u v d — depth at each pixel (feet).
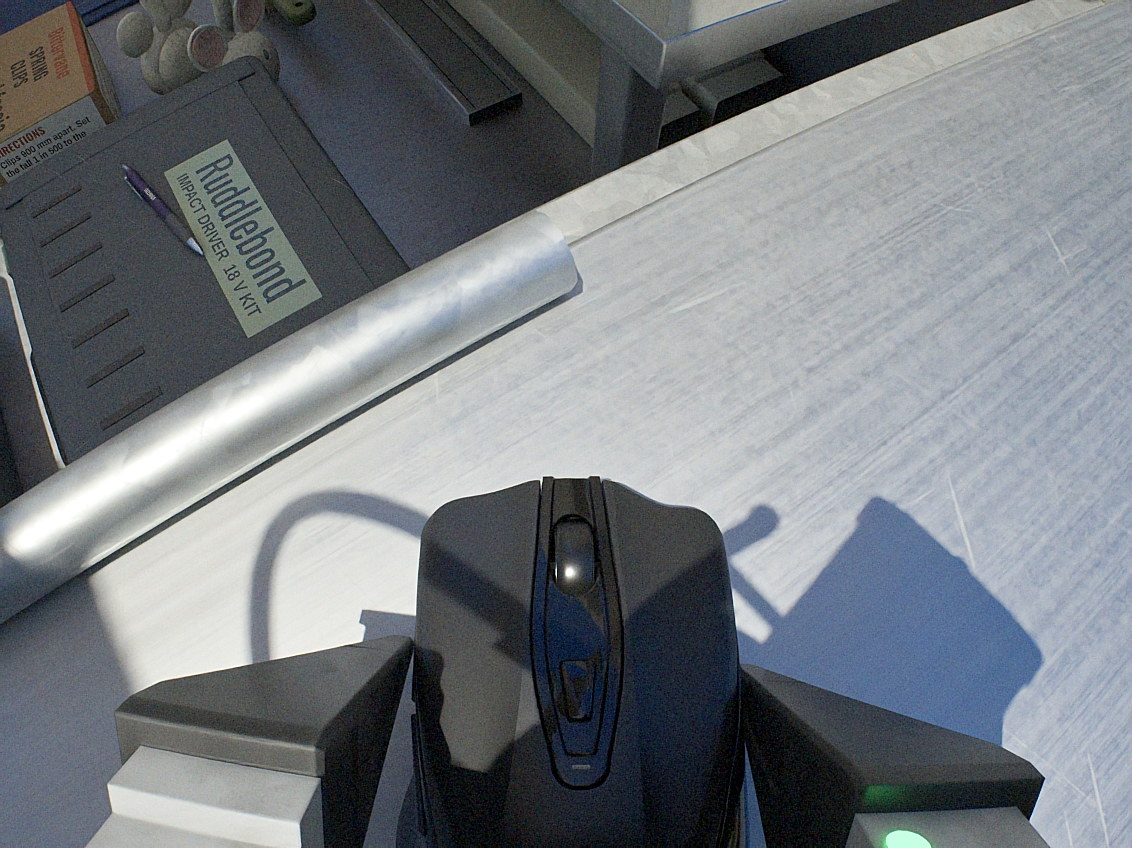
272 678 0.321
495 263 0.548
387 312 0.528
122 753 0.253
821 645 0.509
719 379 0.592
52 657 0.479
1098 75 0.806
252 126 1.903
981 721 0.488
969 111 0.747
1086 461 0.576
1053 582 0.532
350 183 2.297
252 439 0.502
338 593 0.511
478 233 2.227
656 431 0.572
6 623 0.486
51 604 0.495
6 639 0.481
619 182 1.055
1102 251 0.675
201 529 0.525
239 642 0.494
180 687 0.285
